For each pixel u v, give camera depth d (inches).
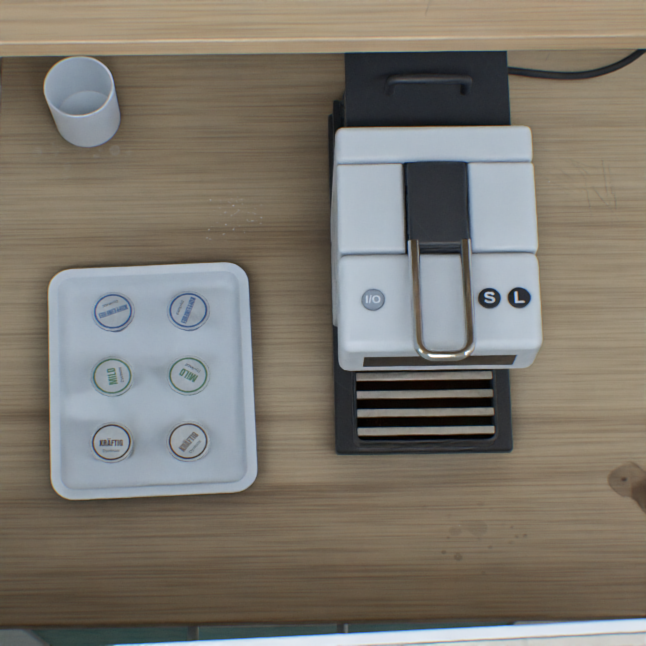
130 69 65.66
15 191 64.26
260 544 60.73
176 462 61.39
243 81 65.57
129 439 60.42
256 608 60.12
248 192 64.34
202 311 61.73
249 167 64.61
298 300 63.21
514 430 61.95
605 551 60.78
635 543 60.87
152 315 62.87
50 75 62.50
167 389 62.12
